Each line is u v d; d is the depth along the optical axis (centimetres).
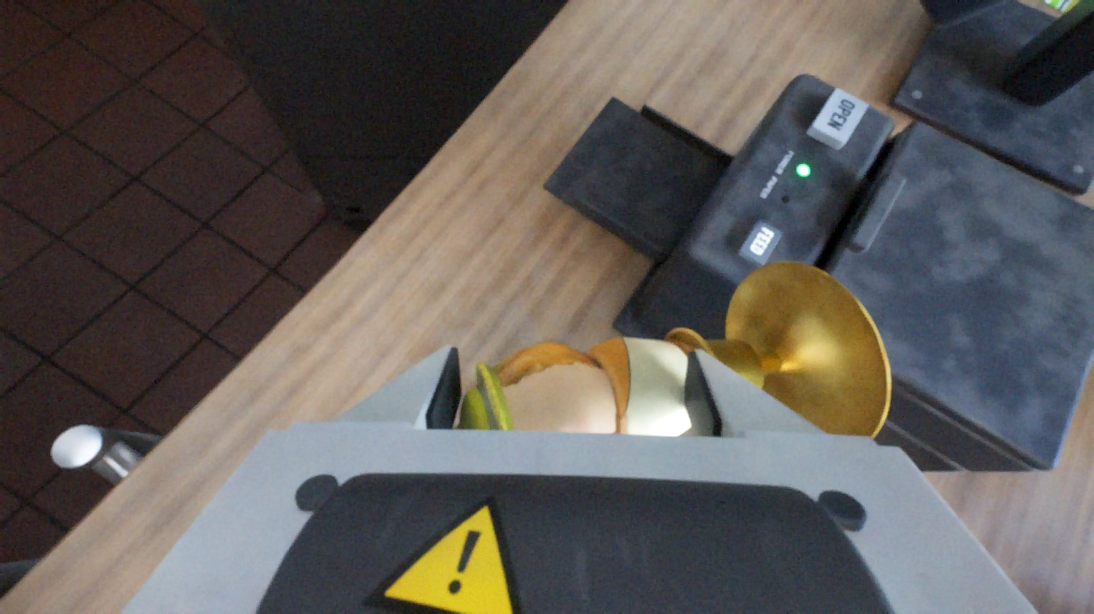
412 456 9.3
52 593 32.5
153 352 125.4
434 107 100.5
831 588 5.1
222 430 35.8
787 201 29.7
